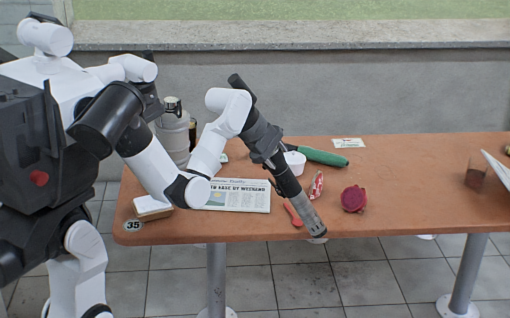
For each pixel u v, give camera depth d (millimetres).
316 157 2248
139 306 2595
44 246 1402
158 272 2786
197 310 2583
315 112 3336
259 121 1514
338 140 2433
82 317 1626
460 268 2503
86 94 1285
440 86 3330
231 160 2269
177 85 3164
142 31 3094
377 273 2827
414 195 2099
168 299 2636
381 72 3246
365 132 3440
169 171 1324
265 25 3245
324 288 2726
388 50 3181
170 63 3094
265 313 2580
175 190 1333
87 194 1480
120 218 1929
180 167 2159
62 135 1250
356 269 2846
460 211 2023
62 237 1455
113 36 3012
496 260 2941
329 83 3249
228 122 1422
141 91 1879
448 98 3376
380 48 3085
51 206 1368
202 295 2663
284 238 1903
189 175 1388
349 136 2467
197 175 1391
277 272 2810
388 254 2951
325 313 2591
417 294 2713
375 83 3278
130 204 1999
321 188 2073
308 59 3161
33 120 1217
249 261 2872
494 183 2184
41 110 1227
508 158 2347
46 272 2767
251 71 3164
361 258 2918
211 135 1437
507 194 2124
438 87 3332
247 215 1964
